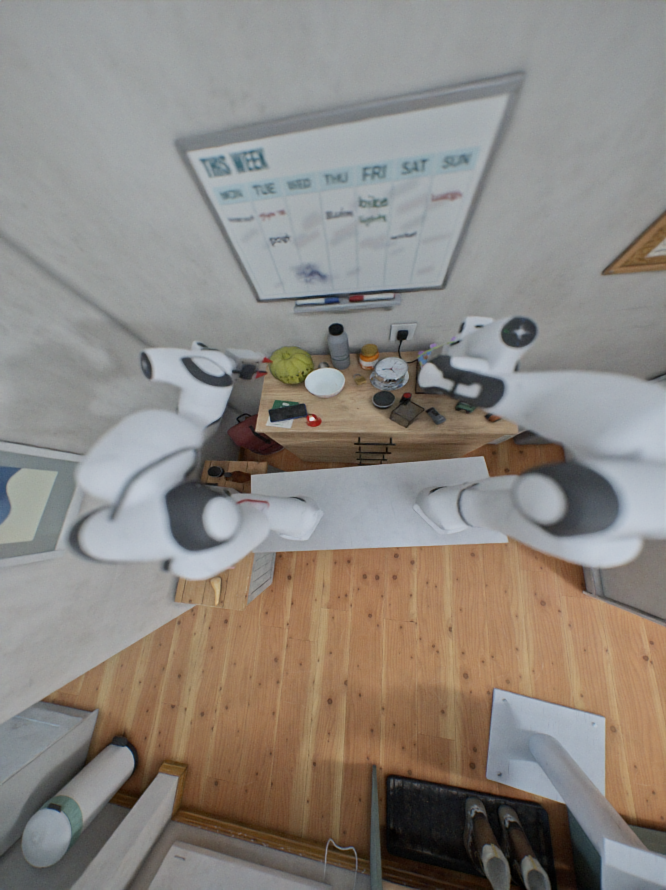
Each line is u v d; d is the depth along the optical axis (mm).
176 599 1240
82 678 1630
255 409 1749
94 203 540
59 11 324
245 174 471
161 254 647
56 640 780
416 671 1387
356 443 1012
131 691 1568
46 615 752
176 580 1279
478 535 862
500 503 426
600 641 1309
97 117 415
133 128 425
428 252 598
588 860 1052
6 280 636
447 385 459
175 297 787
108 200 533
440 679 1363
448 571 1494
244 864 1136
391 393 892
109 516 287
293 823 1292
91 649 885
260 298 762
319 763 1341
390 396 890
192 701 1505
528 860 1012
